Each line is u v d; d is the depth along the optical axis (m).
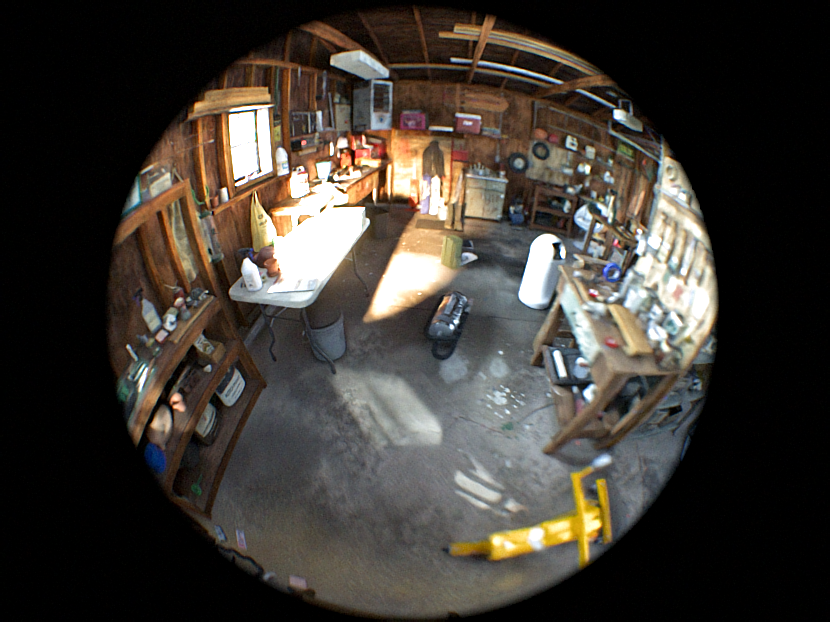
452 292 2.174
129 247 0.734
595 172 3.616
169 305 1.114
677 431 1.167
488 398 1.691
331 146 2.889
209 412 1.177
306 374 1.802
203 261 1.005
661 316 0.910
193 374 1.055
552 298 2.610
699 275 0.613
